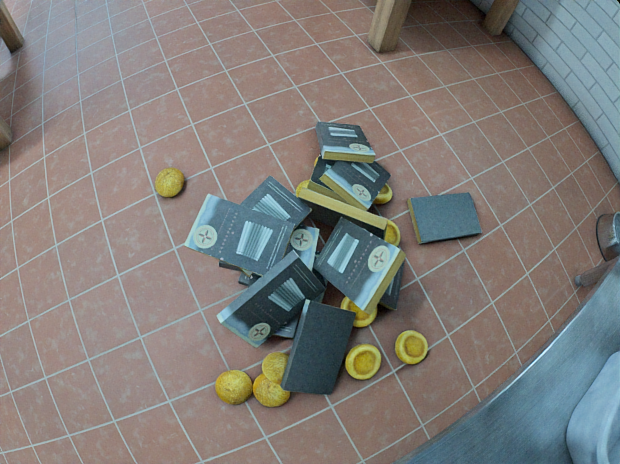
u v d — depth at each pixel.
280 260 0.634
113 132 0.854
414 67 1.000
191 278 0.738
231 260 0.629
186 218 0.783
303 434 0.641
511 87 1.026
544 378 0.507
